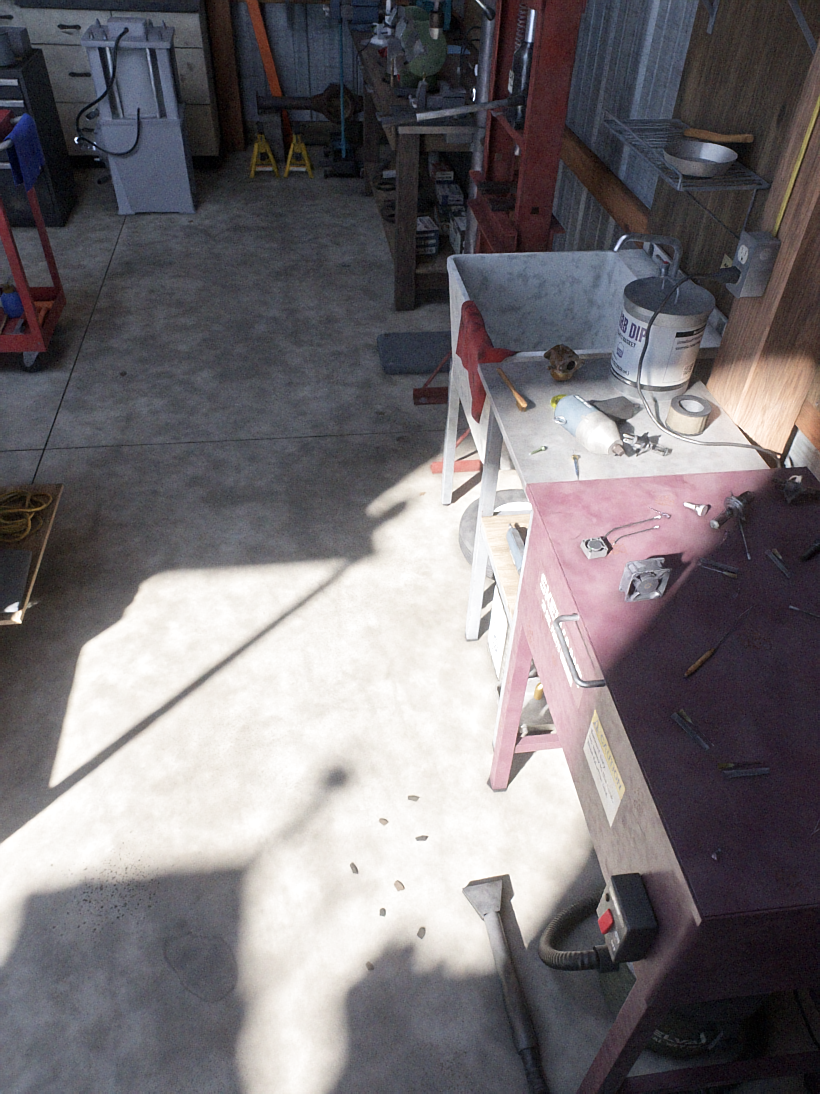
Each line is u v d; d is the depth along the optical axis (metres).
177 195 4.651
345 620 2.337
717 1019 1.342
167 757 1.976
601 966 1.452
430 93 3.373
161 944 1.650
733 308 1.595
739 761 0.972
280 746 2.009
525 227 2.342
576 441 1.542
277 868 1.775
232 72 5.346
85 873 1.756
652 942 0.996
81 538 2.567
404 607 2.384
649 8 2.274
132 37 4.220
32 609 2.331
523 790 1.939
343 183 5.222
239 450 2.959
